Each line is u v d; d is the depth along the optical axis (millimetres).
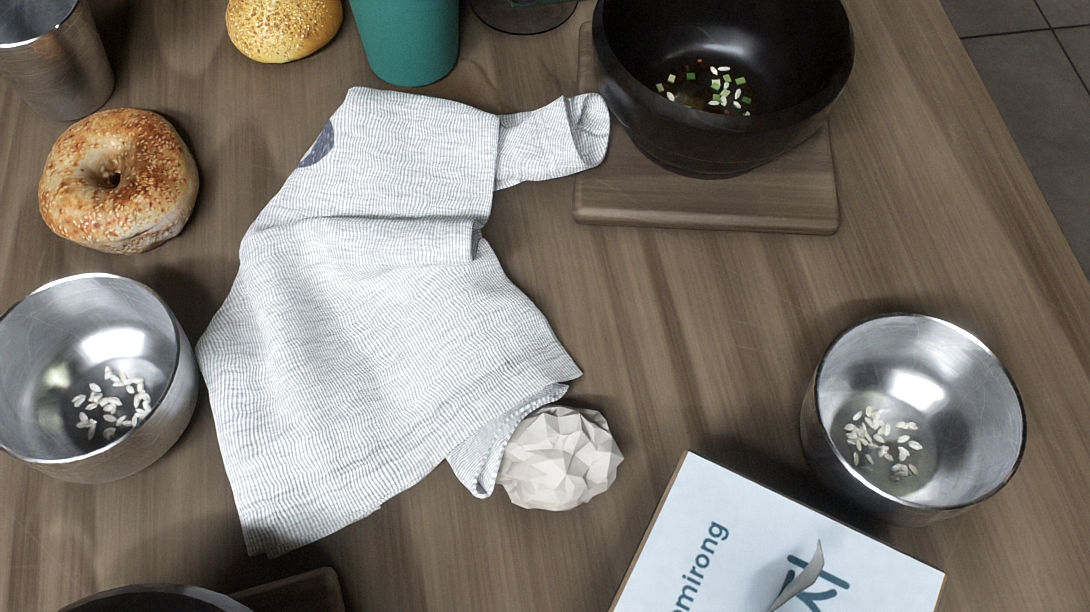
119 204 506
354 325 501
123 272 526
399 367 487
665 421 486
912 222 549
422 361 485
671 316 517
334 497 450
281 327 472
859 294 525
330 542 453
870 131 582
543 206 551
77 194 509
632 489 468
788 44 555
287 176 560
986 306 522
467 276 506
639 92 479
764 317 517
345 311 504
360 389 475
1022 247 542
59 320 478
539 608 439
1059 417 490
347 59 606
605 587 444
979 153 575
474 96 592
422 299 501
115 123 539
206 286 522
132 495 463
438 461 460
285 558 449
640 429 484
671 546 368
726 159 493
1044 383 499
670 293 524
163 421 437
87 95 567
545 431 448
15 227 540
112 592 353
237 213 547
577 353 505
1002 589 446
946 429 478
